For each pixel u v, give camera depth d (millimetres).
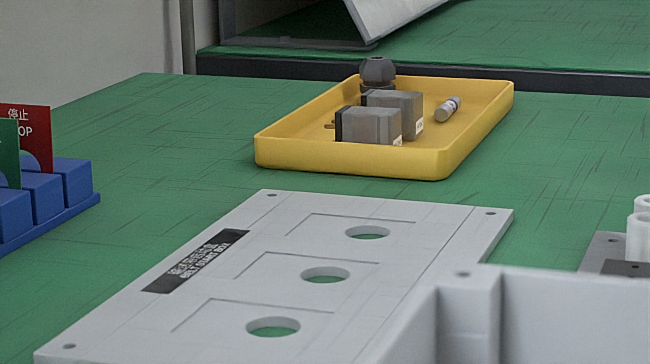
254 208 647
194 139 817
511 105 872
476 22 1263
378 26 1135
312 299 522
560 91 1034
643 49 1097
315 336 484
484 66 1053
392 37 1186
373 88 878
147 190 705
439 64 1066
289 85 979
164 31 1081
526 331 356
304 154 730
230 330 495
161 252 602
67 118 884
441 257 569
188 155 778
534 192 685
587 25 1230
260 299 523
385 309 510
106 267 583
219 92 959
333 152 723
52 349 478
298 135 804
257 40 1162
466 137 746
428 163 705
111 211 668
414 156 707
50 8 907
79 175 661
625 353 347
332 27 1251
